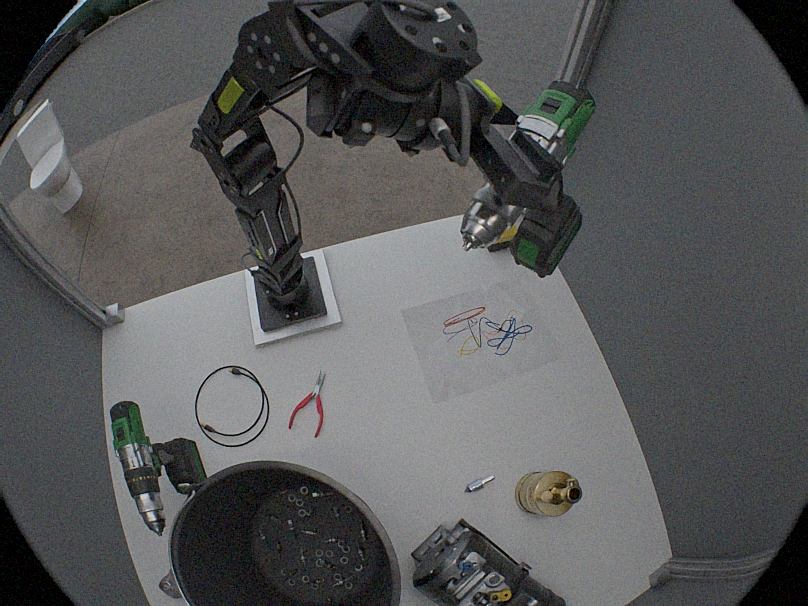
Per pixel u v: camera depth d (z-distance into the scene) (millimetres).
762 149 275
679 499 554
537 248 450
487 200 312
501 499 637
